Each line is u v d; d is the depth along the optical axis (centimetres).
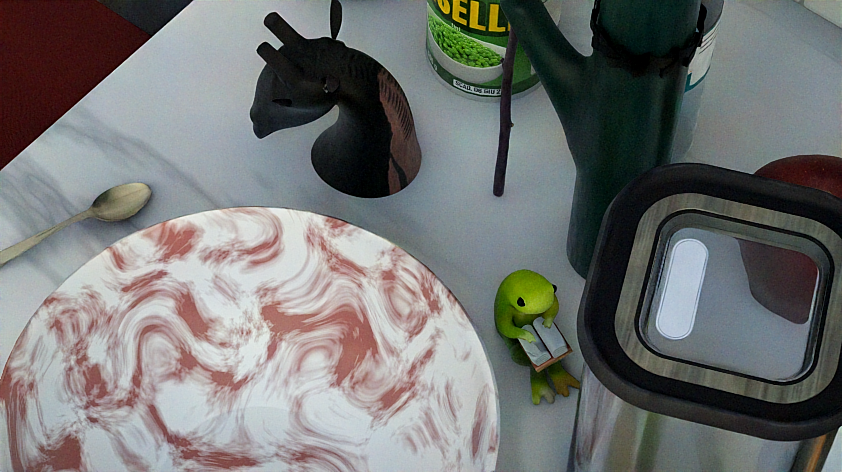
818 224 76.0
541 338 100.1
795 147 110.3
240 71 112.7
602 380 72.3
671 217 76.1
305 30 114.4
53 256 105.8
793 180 98.5
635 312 73.7
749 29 114.9
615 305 73.9
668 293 74.7
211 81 112.3
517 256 106.2
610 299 74.0
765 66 113.5
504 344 103.2
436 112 111.3
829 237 75.7
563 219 107.5
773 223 76.0
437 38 109.8
